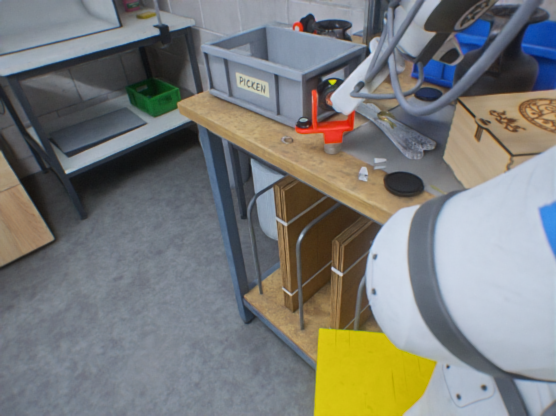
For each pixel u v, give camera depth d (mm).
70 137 2066
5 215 1625
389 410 501
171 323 1462
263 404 1210
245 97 823
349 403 510
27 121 2214
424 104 810
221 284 1598
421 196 571
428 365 545
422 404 394
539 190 167
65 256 1775
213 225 1891
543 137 474
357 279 1003
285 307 1276
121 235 1869
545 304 162
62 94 2280
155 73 2634
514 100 558
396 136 690
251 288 1368
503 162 469
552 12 908
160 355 1360
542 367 184
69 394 1268
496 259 179
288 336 1196
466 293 191
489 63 194
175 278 1637
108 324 1473
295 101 718
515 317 175
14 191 1610
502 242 178
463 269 193
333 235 1218
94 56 1690
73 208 2058
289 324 1225
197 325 1449
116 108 2350
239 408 1204
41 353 1391
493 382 292
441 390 327
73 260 1752
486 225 188
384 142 697
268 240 1788
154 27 1838
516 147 460
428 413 365
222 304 1519
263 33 923
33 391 1283
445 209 220
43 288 1631
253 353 1348
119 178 2262
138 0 2355
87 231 1905
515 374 212
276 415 1182
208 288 1585
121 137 2051
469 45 791
